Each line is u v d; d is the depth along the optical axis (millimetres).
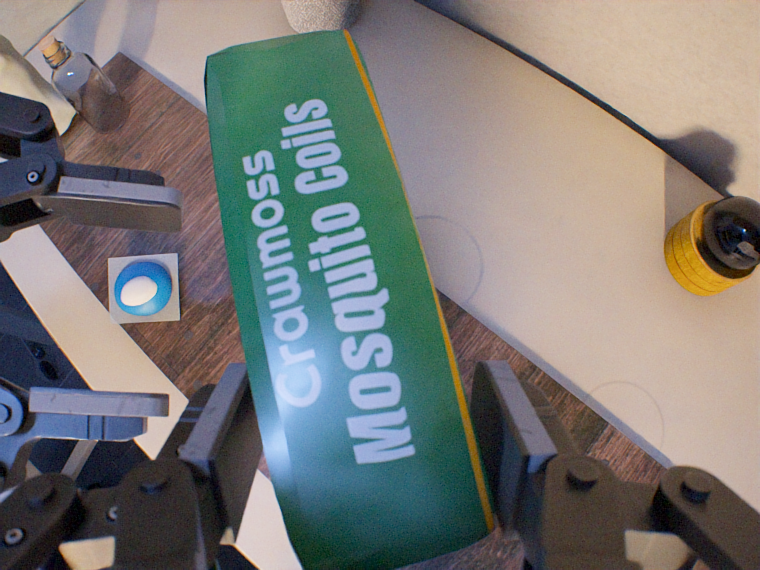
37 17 439
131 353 311
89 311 321
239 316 95
